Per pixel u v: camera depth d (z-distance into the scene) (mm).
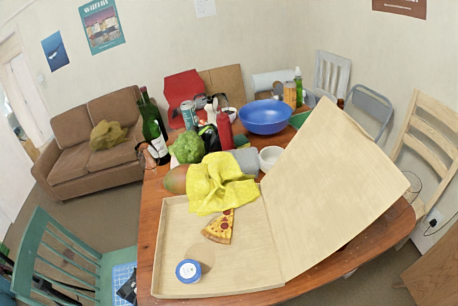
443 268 452
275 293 423
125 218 1609
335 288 948
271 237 545
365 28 1029
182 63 2089
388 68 982
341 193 361
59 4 1284
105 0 1454
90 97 2016
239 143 878
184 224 622
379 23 895
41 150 3196
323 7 1336
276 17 1968
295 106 1054
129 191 1871
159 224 591
